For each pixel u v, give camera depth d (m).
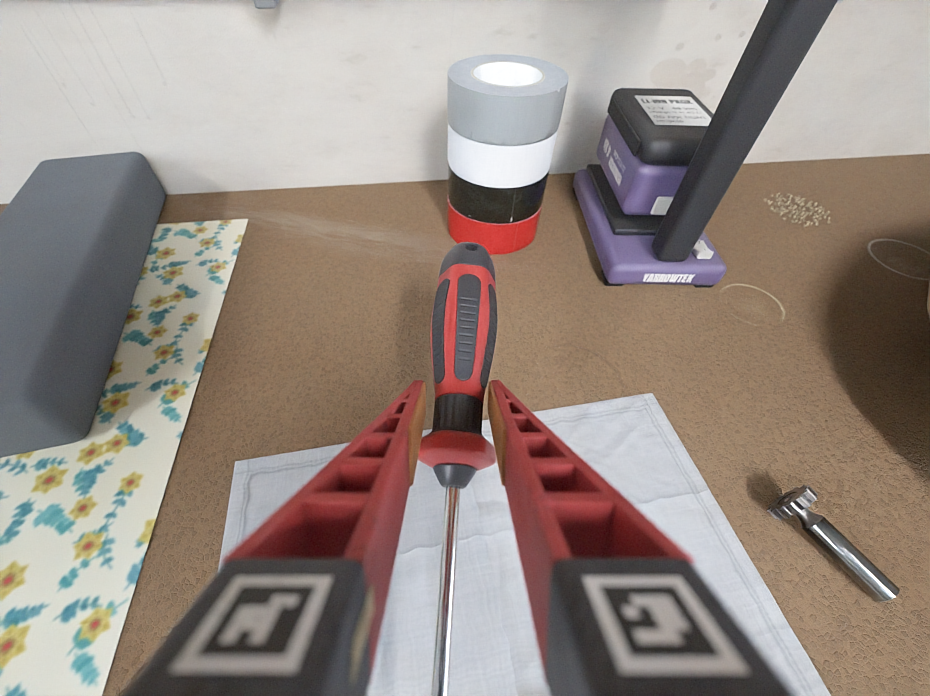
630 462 0.253
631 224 0.362
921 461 0.258
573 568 0.060
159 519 0.227
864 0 0.390
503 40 0.374
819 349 0.316
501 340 0.315
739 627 0.050
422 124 0.421
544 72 0.308
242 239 0.389
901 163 0.514
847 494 0.244
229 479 0.242
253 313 0.328
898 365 0.307
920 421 0.277
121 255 0.323
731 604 0.205
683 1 0.370
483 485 0.241
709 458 0.257
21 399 0.217
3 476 0.240
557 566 0.061
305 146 0.421
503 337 0.317
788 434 0.269
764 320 0.334
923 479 0.251
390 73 0.382
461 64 0.315
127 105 0.372
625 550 0.075
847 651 0.195
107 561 0.212
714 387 0.291
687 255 0.331
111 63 0.347
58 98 0.361
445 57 0.378
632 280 0.345
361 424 0.267
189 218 0.409
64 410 0.236
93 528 0.223
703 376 0.297
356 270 0.364
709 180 0.280
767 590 0.209
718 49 0.405
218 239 0.387
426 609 0.202
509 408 0.134
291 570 0.060
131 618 0.198
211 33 0.341
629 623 0.050
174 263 0.363
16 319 0.250
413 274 0.362
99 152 0.399
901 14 0.404
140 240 0.355
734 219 0.427
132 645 0.192
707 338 0.321
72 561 0.212
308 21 0.344
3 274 0.276
